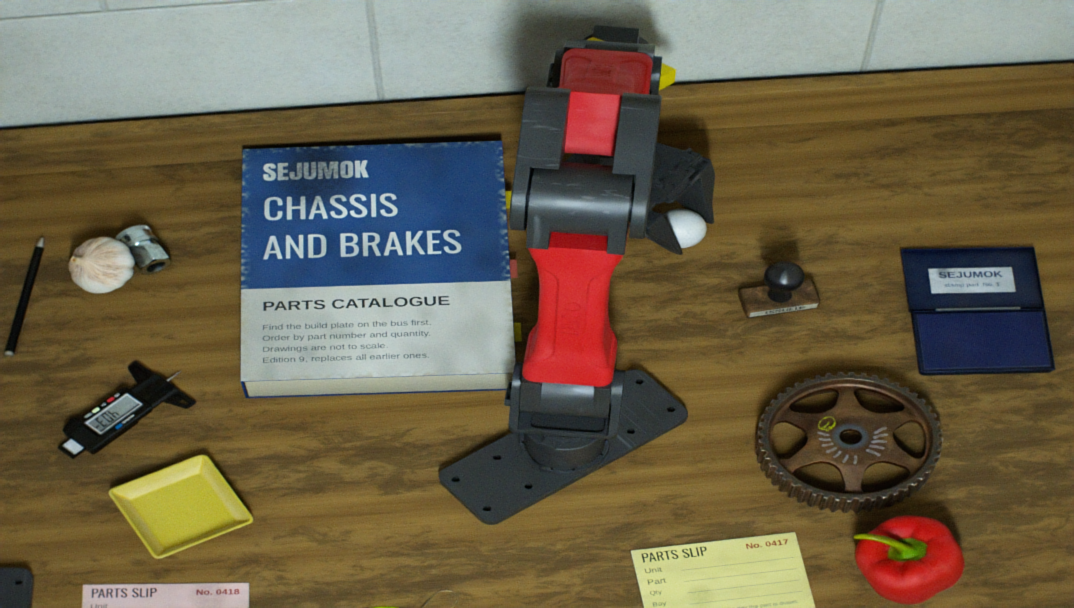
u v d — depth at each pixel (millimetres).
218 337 2099
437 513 2010
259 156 2153
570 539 1998
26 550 1986
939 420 2061
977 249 2150
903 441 2050
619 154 1717
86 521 2002
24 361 2084
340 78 2125
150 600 1961
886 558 1930
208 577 1976
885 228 2166
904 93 2185
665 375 2083
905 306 2122
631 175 1722
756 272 2140
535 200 1716
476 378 2047
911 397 2037
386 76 2129
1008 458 2042
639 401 2052
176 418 2055
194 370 2081
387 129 2168
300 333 2055
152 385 2061
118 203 2173
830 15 2092
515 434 2034
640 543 1997
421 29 2057
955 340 2090
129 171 2192
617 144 1718
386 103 2176
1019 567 1987
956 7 2096
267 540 1995
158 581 1973
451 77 2141
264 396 2067
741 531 2003
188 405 2056
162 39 2033
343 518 2006
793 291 2107
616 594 1972
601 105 1749
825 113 2210
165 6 1983
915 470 2011
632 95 1733
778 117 2210
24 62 2047
